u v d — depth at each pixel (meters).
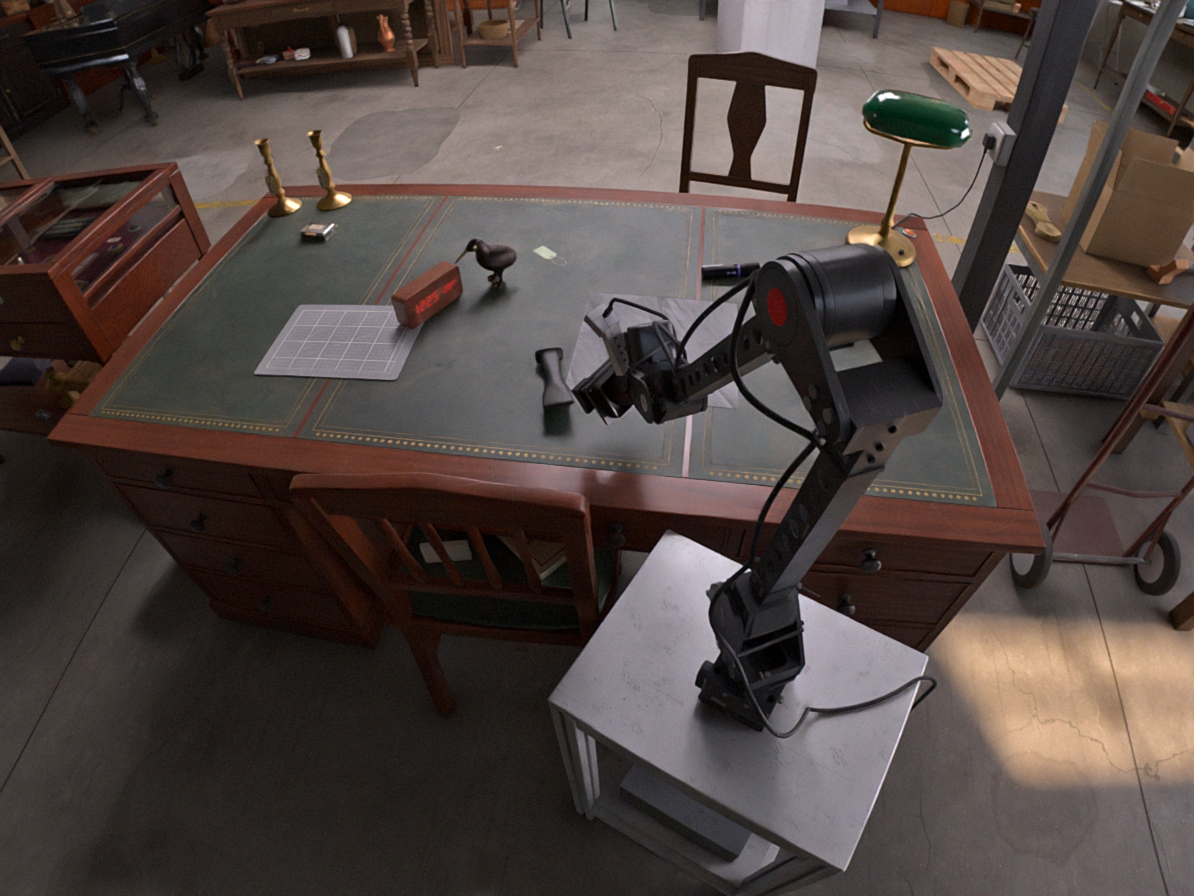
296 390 1.148
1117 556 1.719
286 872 1.251
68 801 1.311
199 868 1.240
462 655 1.612
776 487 0.530
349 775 1.406
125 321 1.557
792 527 0.581
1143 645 1.529
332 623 1.558
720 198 1.585
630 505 0.963
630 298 1.301
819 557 1.037
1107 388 2.214
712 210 1.544
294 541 1.270
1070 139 3.991
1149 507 1.842
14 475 2.036
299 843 1.296
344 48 4.333
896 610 1.132
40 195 1.618
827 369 0.390
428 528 0.889
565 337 1.225
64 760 1.379
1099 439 2.047
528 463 1.021
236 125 4.238
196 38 5.446
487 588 1.074
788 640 0.733
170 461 1.063
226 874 1.237
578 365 1.169
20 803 1.295
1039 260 1.809
